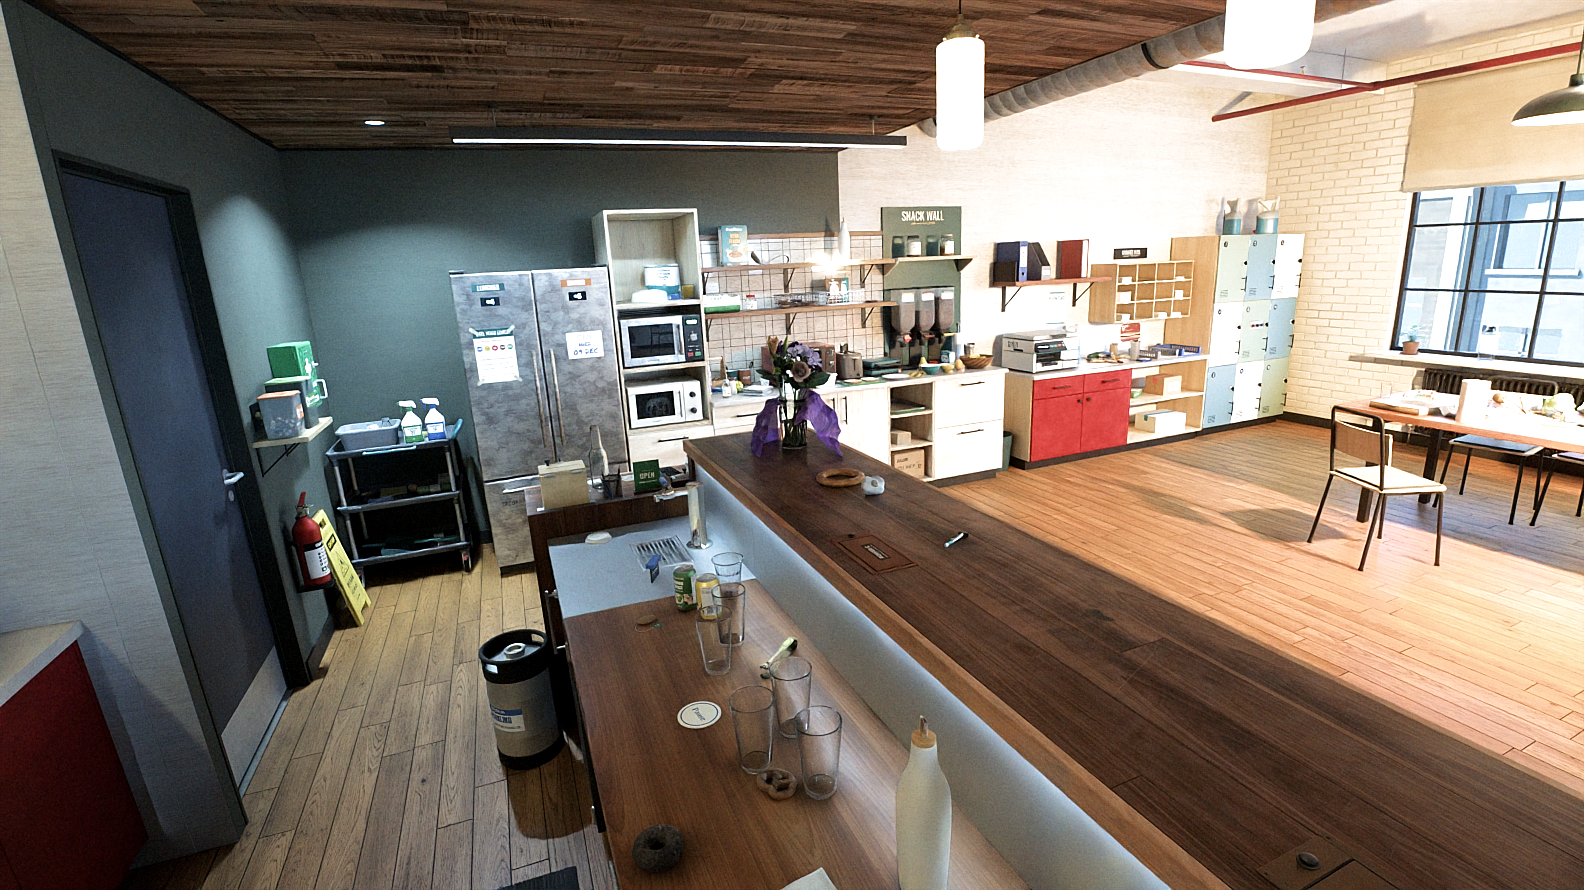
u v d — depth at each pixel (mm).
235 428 2835
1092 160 6046
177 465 2409
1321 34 5000
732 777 1336
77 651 1946
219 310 2768
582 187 4541
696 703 1568
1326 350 6647
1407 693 2715
